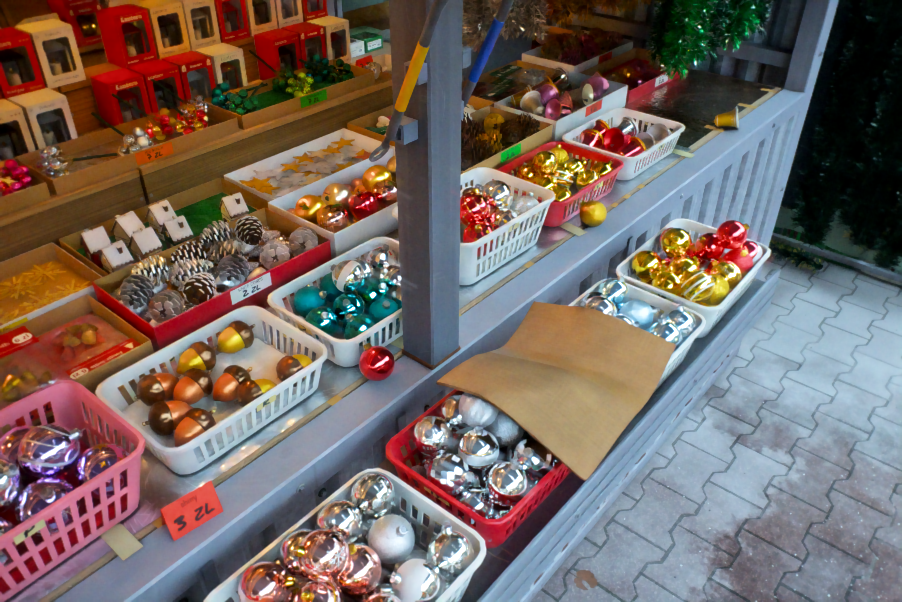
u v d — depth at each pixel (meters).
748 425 2.319
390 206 1.352
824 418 2.345
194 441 0.856
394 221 1.376
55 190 1.274
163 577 0.784
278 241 1.211
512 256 1.295
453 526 0.808
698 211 1.702
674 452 2.224
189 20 1.598
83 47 2.522
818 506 2.059
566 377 0.915
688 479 2.137
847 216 2.717
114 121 1.488
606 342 1.017
